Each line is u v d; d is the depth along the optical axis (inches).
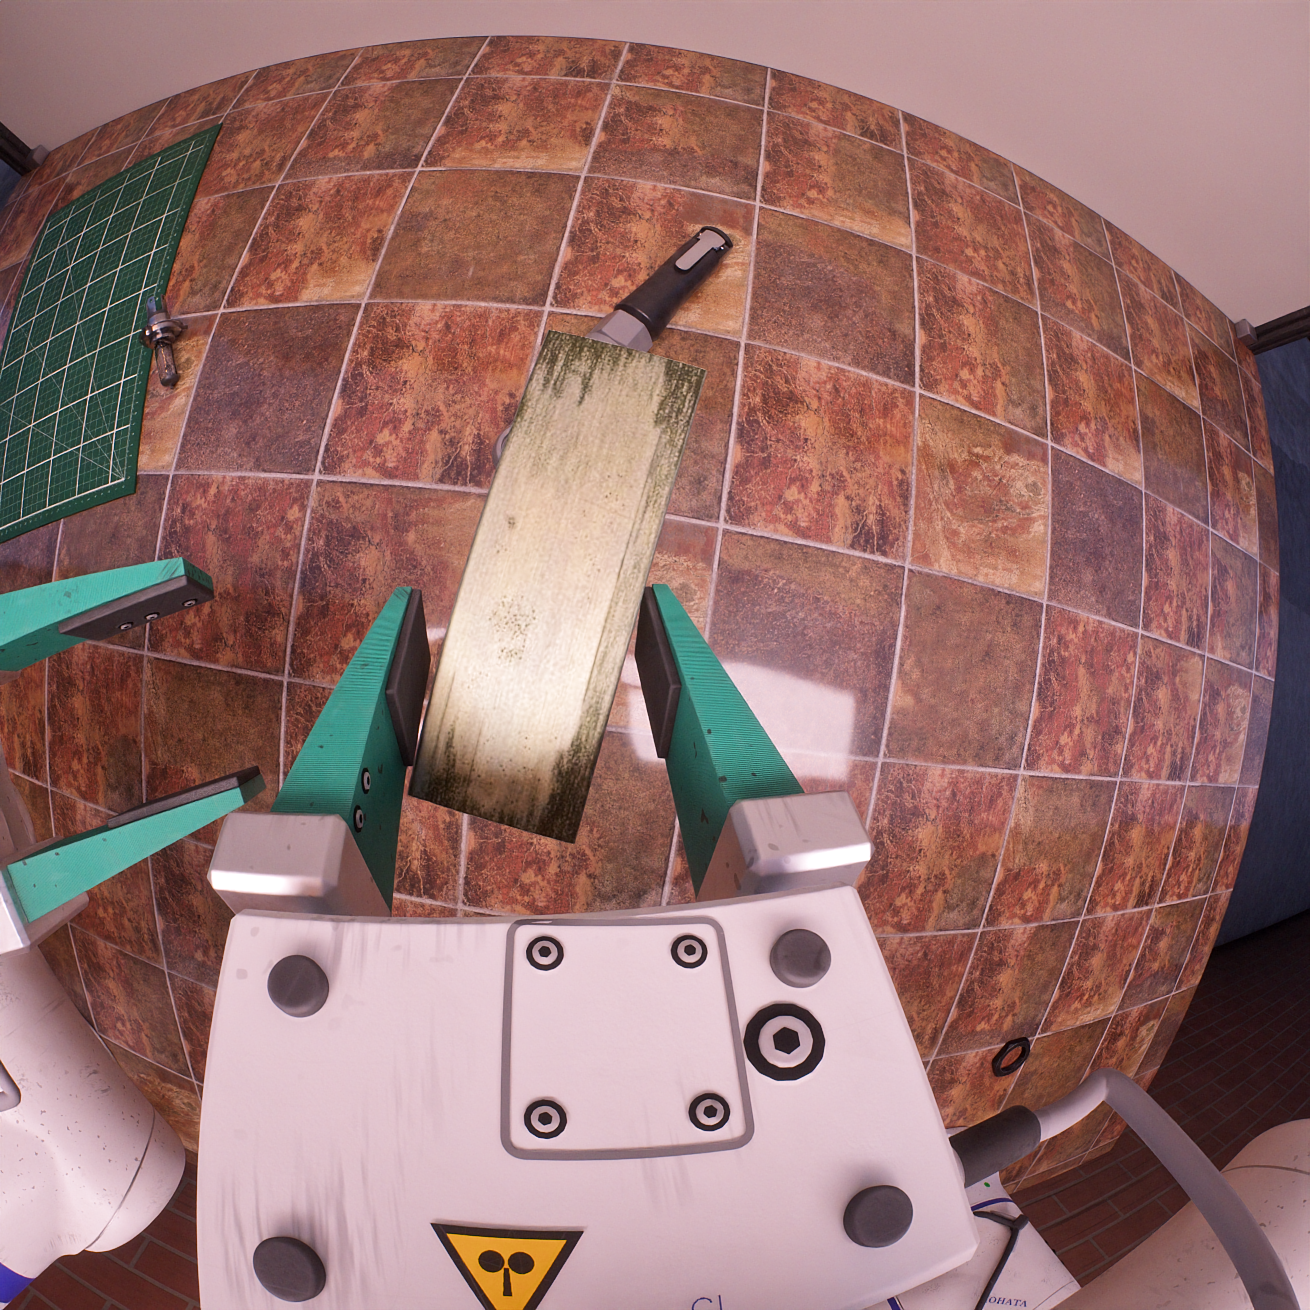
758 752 3.44
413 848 15.25
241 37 9.99
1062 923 17.73
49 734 13.61
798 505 15.76
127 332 12.97
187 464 13.84
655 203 14.79
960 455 16.18
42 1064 4.28
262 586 14.40
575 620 4.35
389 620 4.13
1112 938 18.21
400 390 14.48
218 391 13.80
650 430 4.36
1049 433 16.51
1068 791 17.32
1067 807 17.36
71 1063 4.87
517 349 14.74
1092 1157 19.94
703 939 2.11
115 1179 4.10
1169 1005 19.36
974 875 17.06
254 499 14.21
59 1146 3.61
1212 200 11.32
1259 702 18.75
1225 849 19.00
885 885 16.71
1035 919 17.54
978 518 16.35
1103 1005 18.52
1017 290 16.15
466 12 11.99
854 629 16.11
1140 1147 26.76
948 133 15.56
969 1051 17.70
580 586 4.35
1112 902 18.03
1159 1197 20.16
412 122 13.66
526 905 15.65
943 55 11.52
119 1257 10.36
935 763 16.63
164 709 14.21
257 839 2.34
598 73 14.16
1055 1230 21.34
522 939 2.02
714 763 3.34
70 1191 3.26
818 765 16.23
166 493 13.81
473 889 15.48
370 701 3.42
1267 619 18.59
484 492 14.92
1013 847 17.18
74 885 2.75
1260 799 61.22
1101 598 17.06
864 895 16.65
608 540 4.36
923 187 15.59
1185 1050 38.41
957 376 16.05
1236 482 17.92
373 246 14.01
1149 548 17.27
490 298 14.55
